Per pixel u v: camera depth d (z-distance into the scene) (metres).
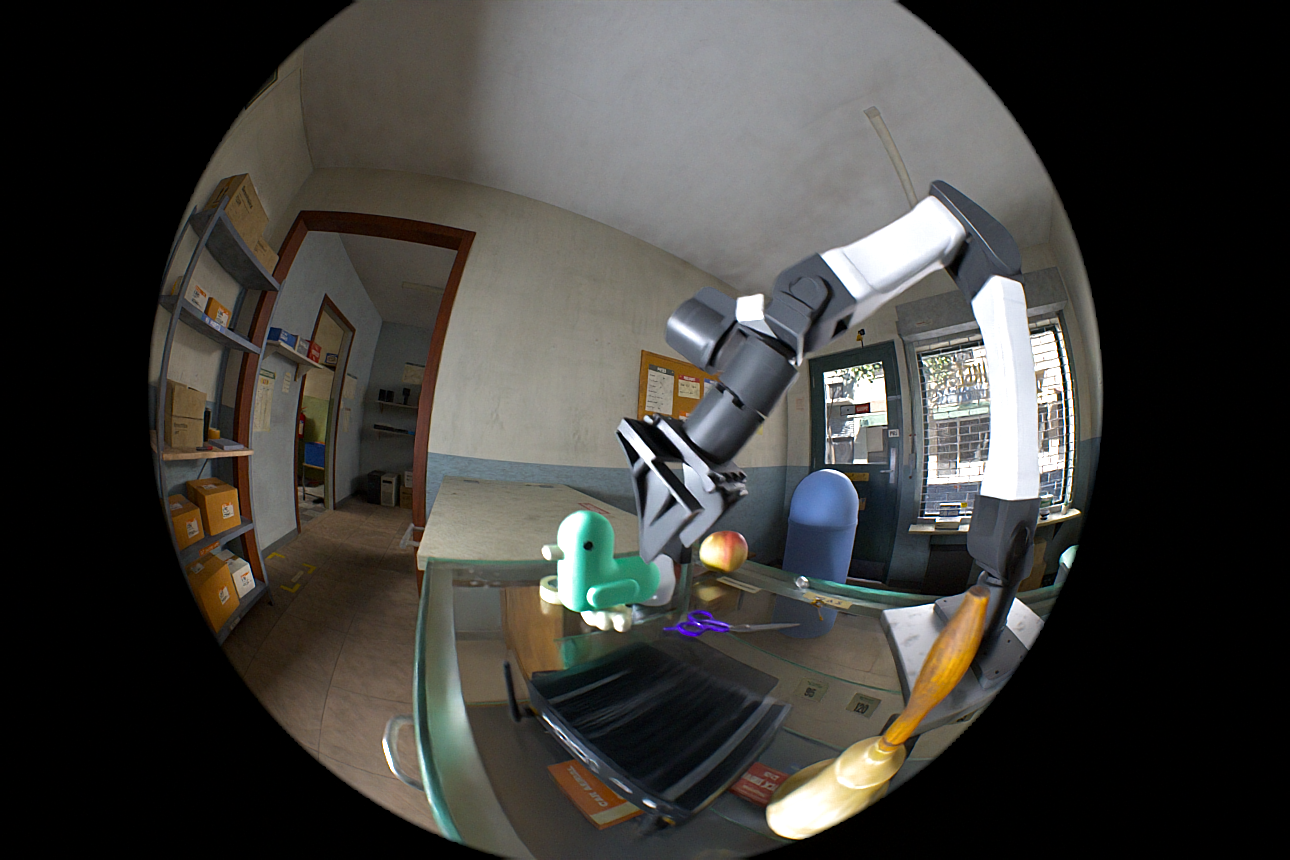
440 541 0.444
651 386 1.867
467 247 1.347
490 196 1.438
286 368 1.195
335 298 1.828
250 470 0.540
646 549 0.234
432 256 2.120
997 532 0.074
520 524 0.668
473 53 0.519
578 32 0.516
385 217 1.081
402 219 1.140
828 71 0.470
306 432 2.608
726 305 0.252
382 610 1.008
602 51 0.626
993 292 0.099
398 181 1.113
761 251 1.942
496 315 1.424
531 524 0.684
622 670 0.154
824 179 1.126
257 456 0.815
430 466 1.174
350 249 1.734
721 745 0.074
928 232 0.142
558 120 1.013
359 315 2.544
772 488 2.493
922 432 1.522
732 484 0.236
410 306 3.087
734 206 1.546
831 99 0.615
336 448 2.294
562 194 1.565
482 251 1.403
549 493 1.172
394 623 0.950
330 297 1.721
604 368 1.722
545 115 0.973
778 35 0.391
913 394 1.636
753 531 2.296
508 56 0.589
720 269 2.272
